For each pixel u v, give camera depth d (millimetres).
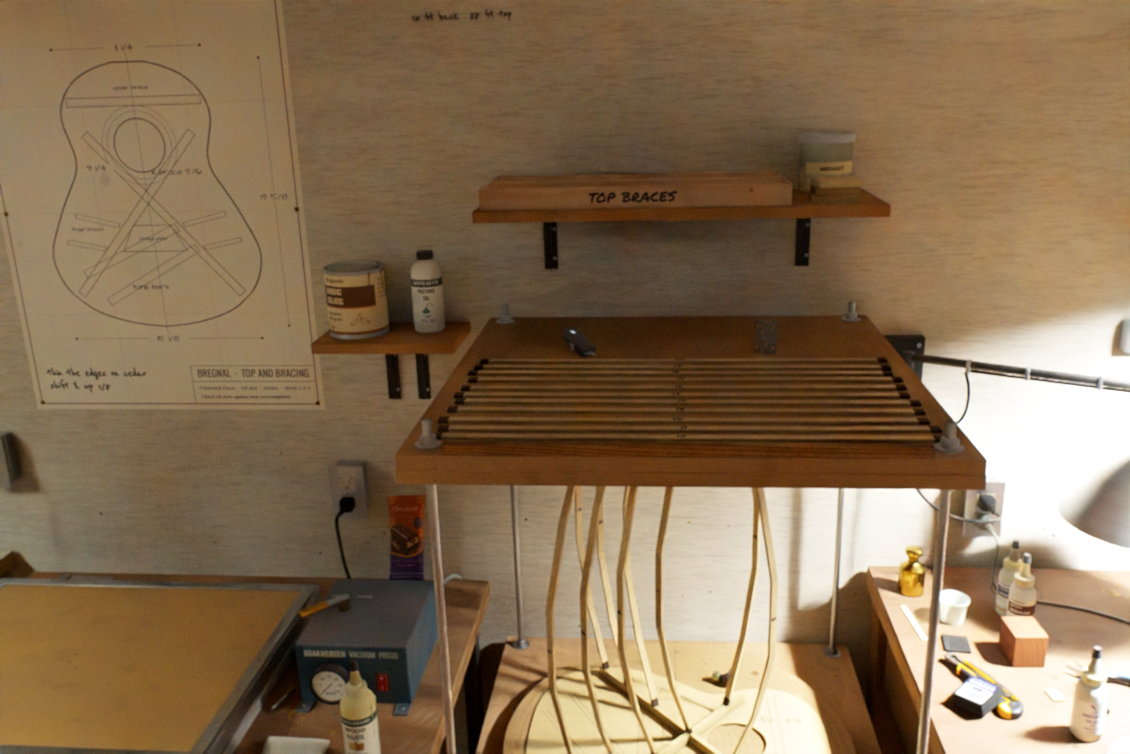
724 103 1711
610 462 1164
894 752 1944
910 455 1128
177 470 2021
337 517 1880
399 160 1793
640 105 1725
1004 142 1688
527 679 1900
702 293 1813
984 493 1827
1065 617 1728
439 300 1785
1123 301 1747
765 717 1726
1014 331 1780
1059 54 1640
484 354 1606
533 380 1447
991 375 1693
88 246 1894
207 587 1897
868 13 1648
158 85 1791
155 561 2089
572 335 1629
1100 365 1784
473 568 2024
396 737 1543
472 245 1826
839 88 1687
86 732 1486
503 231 1813
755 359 1516
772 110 1707
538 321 1811
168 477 2027
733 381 1420
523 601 2036
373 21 1725
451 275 1847
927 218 1737
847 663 1921
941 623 1721
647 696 1794
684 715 1638
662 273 1809
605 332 1716
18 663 1670
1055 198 1707
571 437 1214
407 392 1924
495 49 1720
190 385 1960
